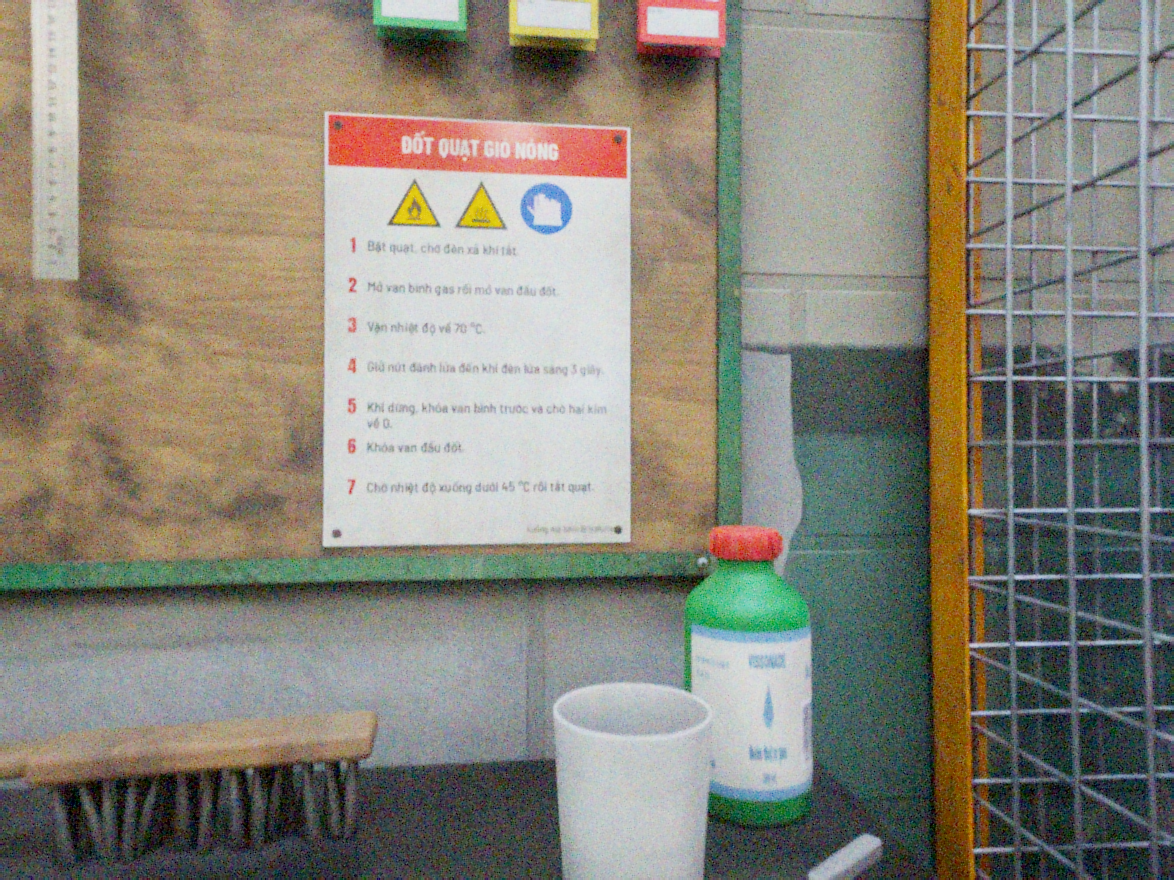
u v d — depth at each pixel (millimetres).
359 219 519
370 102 524
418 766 524
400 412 520
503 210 530
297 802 472
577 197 536
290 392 514
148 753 403
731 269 547
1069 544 440
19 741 414
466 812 457
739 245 548
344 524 514
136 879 390
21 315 497
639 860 340
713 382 547
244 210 513
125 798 418
